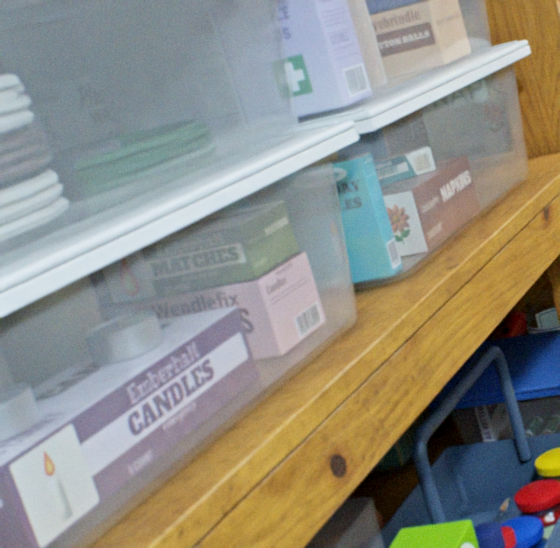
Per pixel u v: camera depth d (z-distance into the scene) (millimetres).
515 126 1258
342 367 682
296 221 865
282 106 844
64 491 529
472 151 1343
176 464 592
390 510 1407
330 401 657
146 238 549
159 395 602
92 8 902
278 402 648
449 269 852
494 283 921
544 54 1226
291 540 602
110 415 566
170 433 605
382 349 724
